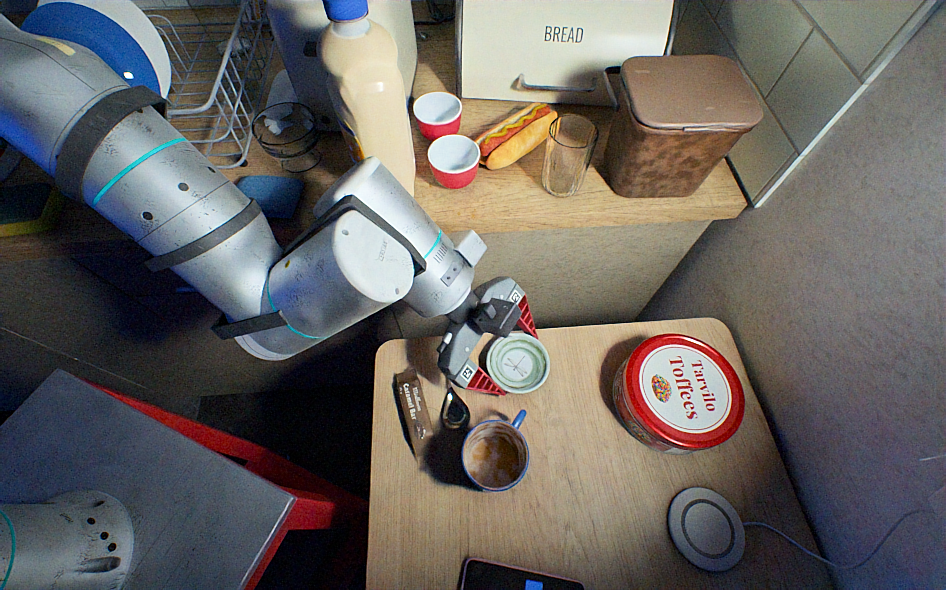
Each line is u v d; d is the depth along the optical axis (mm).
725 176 652
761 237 622
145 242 391
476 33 659
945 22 378
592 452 595
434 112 685
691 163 562
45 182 592
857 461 491
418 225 483
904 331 430
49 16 557
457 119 639
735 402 565
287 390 1390
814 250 531
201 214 390
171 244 388
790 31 536
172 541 475
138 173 364
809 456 560
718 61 556
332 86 473
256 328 442
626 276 836
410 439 602
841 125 484
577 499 566
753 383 660
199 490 500
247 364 1082
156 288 738
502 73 692
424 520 552
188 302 788
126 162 359
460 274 519
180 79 712
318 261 389
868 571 487
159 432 532
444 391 636
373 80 445
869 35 438
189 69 739
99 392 556
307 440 1314
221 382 1184
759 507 563
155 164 370
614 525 551
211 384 1192
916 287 416
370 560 530
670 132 506
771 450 598
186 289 671
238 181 639
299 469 1082
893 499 452
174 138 392
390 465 585
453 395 629
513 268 775
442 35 831
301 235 445
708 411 559
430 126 632
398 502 562
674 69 547
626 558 533
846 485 508
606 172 654
